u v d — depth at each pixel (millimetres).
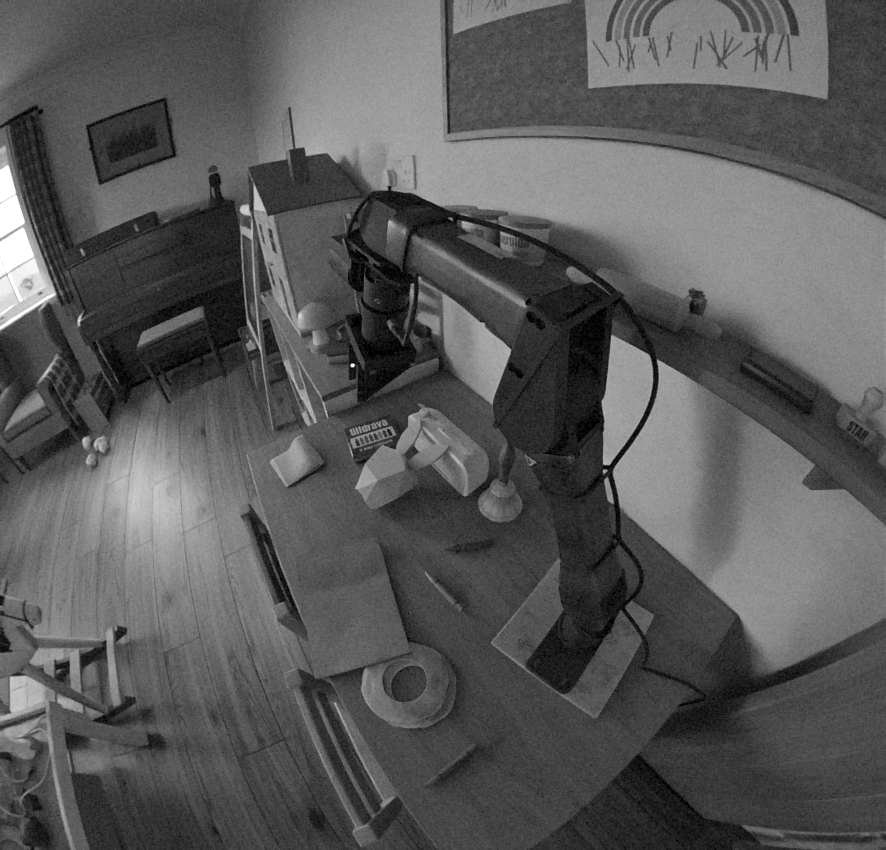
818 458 189
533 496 640
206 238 2080
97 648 803
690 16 145
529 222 415
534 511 615
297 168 801
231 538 1318
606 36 228
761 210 229
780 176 192
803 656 308
